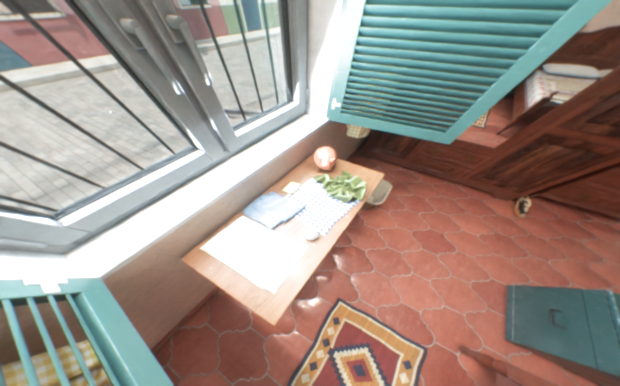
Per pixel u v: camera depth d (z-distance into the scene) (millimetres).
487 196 1740
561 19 398
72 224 407
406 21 494
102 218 450
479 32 468
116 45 310
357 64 632
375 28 532
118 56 332
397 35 531
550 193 1548
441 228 1507
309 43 661
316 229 719
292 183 874
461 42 496
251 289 577
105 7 268
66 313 429
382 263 1314
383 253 1363
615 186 1288
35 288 294
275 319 525
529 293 1073
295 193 844
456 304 1146
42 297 294
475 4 431
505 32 450
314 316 1101
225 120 561
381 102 721
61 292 317
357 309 1118
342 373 935
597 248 1396
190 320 1085
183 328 1060
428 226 1520
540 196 1743
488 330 1059
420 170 1890
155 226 500
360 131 1036
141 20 320
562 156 1190
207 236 715
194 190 589
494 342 1024
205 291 1055
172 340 1024
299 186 865
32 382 202
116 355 285
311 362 959
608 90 890
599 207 1454
